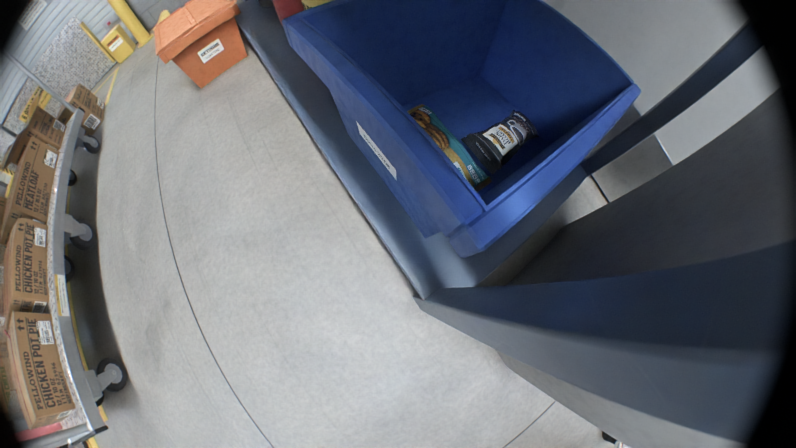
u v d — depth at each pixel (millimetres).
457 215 150
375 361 492
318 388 472
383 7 250
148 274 520
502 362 490
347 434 442
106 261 520
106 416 348
